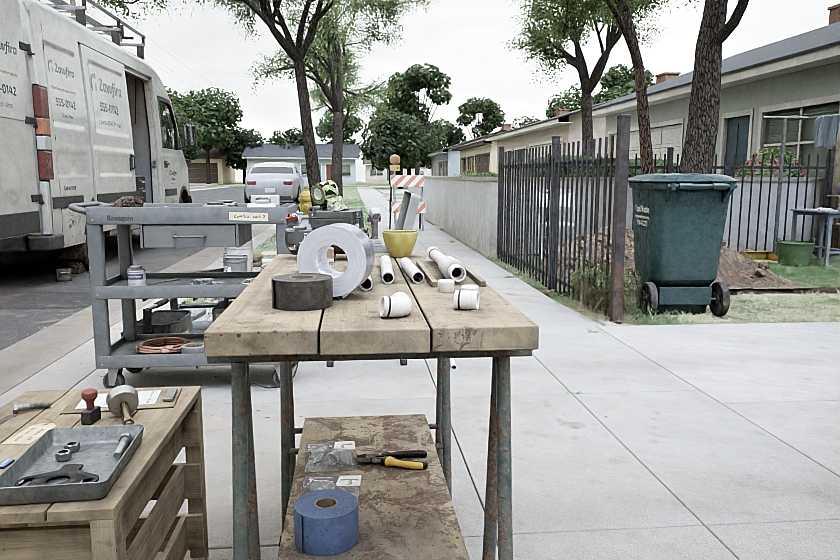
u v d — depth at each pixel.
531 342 1.069
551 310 5.183
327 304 1.202
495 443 1.254
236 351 1.027
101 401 1.627
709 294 5.020
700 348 4.052
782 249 7.821
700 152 7.378
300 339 1.034
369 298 1.298
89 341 4.238
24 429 1.462
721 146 14.395
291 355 1.147
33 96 5.972
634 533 1.954
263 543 1.896
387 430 1.977
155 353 3.250
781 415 2.922
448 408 1.928
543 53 15.414
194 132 10.705
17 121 5.715
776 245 8.539
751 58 14.870
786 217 8.700
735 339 4.278
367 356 1.160
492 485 1.280
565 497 2.171
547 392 3.221
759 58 13.599
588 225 8.730
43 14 6.208
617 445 2.591
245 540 1.140
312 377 3.451
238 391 1.136
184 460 2.446
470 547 1.878
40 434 1.431
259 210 3.105
